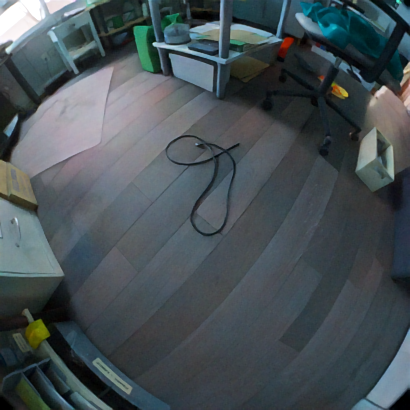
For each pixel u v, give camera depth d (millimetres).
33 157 660
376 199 522
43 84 916
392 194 526
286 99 722
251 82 768
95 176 589
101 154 625
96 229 517
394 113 830
